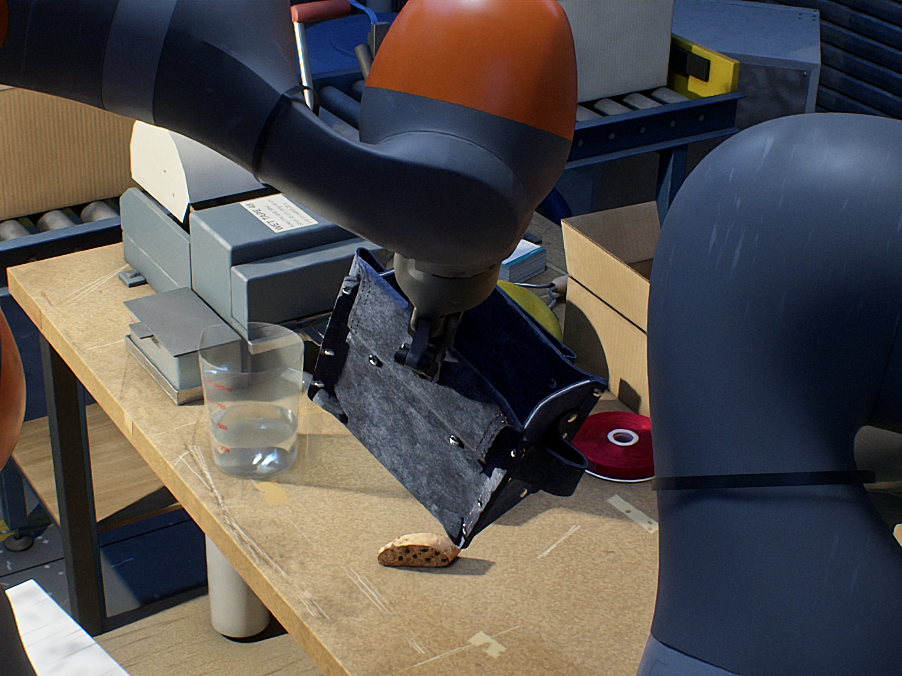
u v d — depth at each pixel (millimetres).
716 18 3549
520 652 1500
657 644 653
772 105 3349
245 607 2460
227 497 1719
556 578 1609
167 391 1907
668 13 3004
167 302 1979
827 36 5234
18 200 2399
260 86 884
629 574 1619
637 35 2981
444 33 888
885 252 612
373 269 1206
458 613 1552
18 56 895
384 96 903
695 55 3079
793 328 626
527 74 887
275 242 1922
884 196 618
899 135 638
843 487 631
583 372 1240
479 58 883
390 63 904
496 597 1577
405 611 1552
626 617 1554
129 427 1868
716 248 645
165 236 2069
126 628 2516
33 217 2463
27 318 3924
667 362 656
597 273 1911
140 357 1967
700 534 636
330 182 891
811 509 621
